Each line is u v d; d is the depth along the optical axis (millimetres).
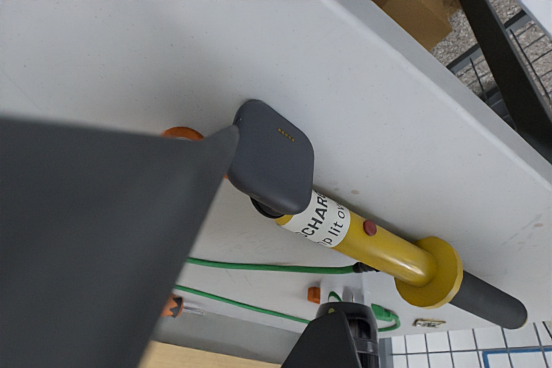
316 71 129
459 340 1000
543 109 429
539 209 191
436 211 205
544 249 233
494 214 201
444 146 156
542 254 240
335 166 178
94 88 148
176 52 128
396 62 121
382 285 335
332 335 97
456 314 399
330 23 112
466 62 832
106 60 134
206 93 144
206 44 123
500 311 246
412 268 205
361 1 121
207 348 569
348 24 111
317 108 145
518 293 315
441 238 235
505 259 253
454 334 998
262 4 108
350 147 164
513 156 157
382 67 124
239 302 456
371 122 148
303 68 128
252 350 614
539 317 375
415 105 137
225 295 435
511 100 474
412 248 208
